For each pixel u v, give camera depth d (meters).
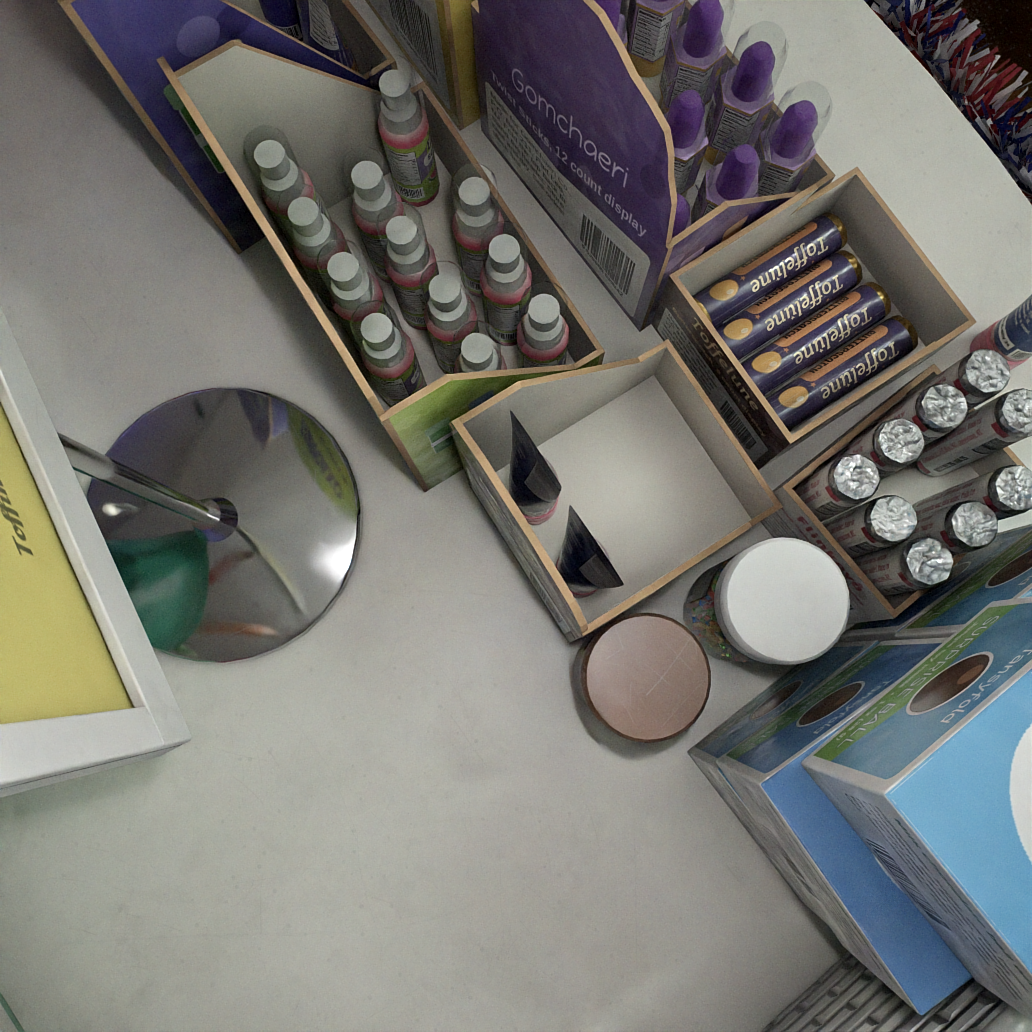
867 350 0.485
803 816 0.323
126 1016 0.459
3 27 0.545
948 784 0.249
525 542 0.359
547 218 0.525
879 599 0.425
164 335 0.515
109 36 0.346
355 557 0.490
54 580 0.265
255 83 0.403
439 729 0.480
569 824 0.472
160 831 0.473
